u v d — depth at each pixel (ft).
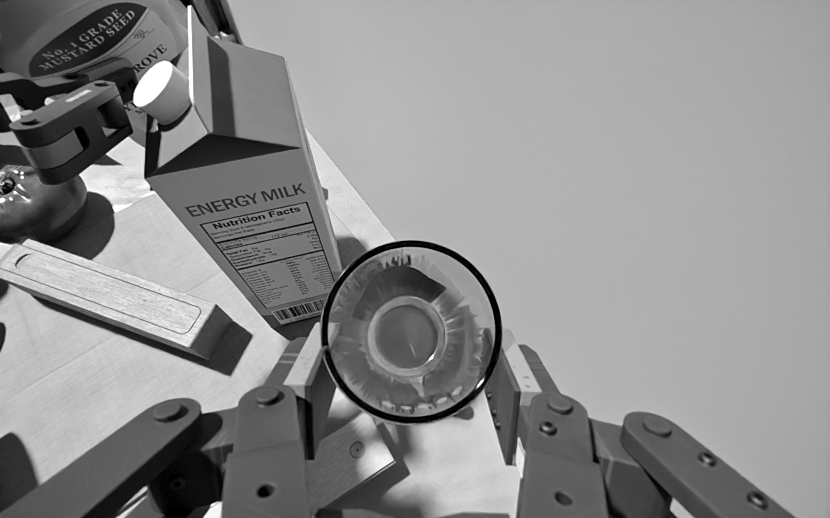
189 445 0.262
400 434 1.172
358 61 0.997
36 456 1.115
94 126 0.597
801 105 0.332
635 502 0.269
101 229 1.490
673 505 0.811
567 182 0.602
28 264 1.256
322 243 0.970
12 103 5.989
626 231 0.555
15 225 1.293
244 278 1.004
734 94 0.368
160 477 0.258
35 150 0.516
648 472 0.254
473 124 0.727
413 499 1.092
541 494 0.198
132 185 1.612
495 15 0.556
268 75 0.771
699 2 0.355
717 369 0.543
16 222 1.292
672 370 0.617
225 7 1.926
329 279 1.131
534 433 0.264
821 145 0.334
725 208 0.426
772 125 0.355
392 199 1.304
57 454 1.119
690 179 0.442
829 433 0.456
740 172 0.396
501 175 0.734
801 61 0.319
